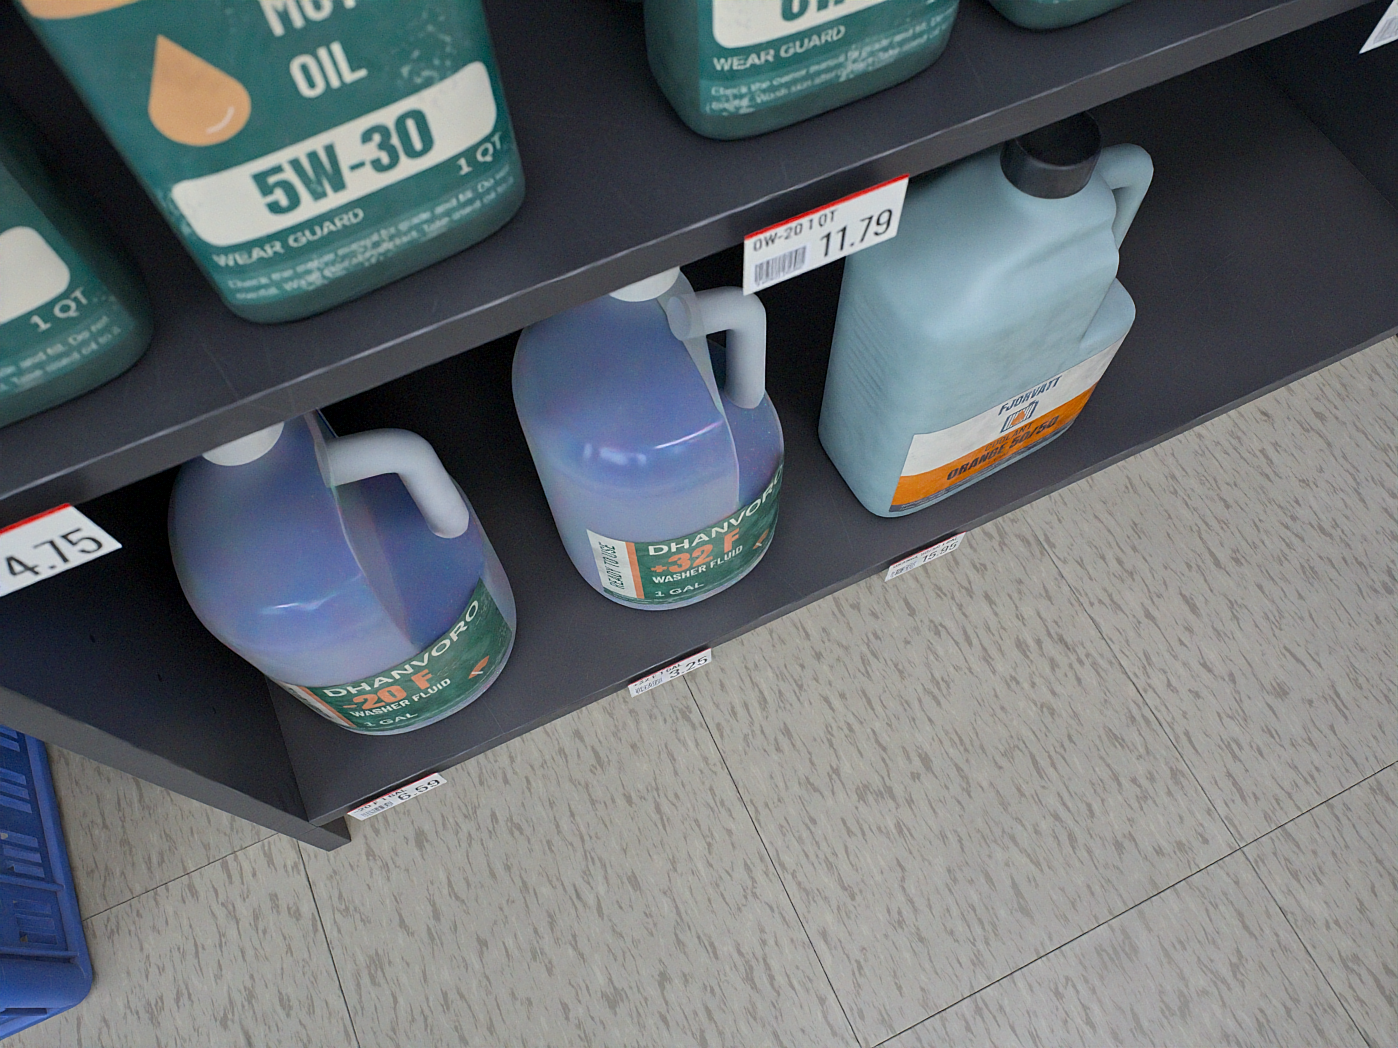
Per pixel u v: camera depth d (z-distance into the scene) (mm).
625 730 786
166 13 230
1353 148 878
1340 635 803
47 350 299
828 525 756
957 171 563
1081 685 792
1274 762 764
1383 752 765
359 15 254
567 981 715
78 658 457
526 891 740
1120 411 789
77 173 363
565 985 714
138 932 733
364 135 283
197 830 762
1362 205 866
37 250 275
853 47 340
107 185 360
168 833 761
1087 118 526
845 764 772
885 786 764
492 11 391
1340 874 731
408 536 622
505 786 771
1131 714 782
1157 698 786
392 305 336
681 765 774
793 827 754
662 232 345
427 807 765
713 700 794
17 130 268
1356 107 859
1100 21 382
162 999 715
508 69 378
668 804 763
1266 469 864
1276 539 838
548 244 344
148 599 568
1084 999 702
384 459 536
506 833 757
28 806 737
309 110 268
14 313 284
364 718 649
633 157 359
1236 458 869
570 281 342
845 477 759
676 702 794
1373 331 814
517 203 341
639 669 714
